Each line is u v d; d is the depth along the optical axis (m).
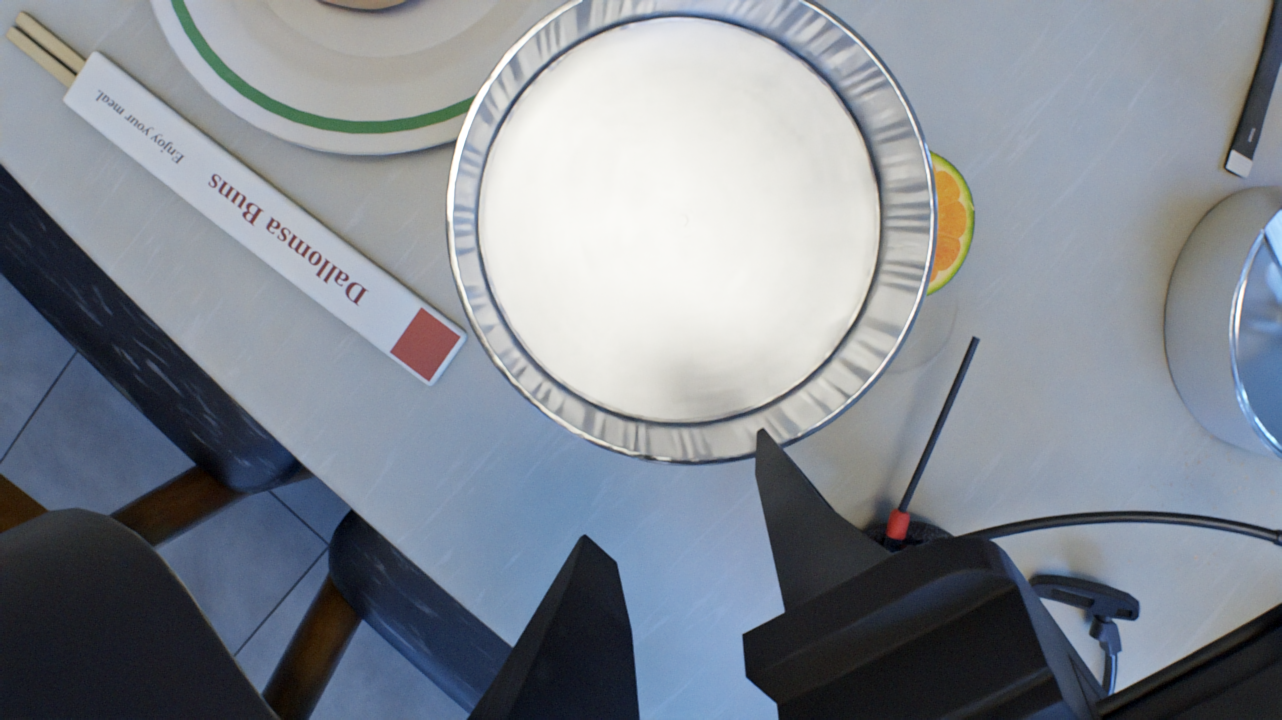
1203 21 0.352
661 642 0.375
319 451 0.360
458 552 0.368
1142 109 0.356
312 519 1.117
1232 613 0.386
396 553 0.659
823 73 0.250
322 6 0.335
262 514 1.113
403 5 0.336
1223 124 0.357
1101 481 0.375
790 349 0.260
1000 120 0.354
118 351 0.633
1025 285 0.363
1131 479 0.375
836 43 0.223
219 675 0.053
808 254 0.257
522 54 0.216
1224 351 0.325
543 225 0.254
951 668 0.087
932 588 0.089
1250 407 0.326
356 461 0.361
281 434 0.359
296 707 0.558
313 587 1.127
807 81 0.251
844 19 0.347
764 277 0.257
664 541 0.370
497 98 0.226
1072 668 0.092
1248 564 0.383
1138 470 0.375
